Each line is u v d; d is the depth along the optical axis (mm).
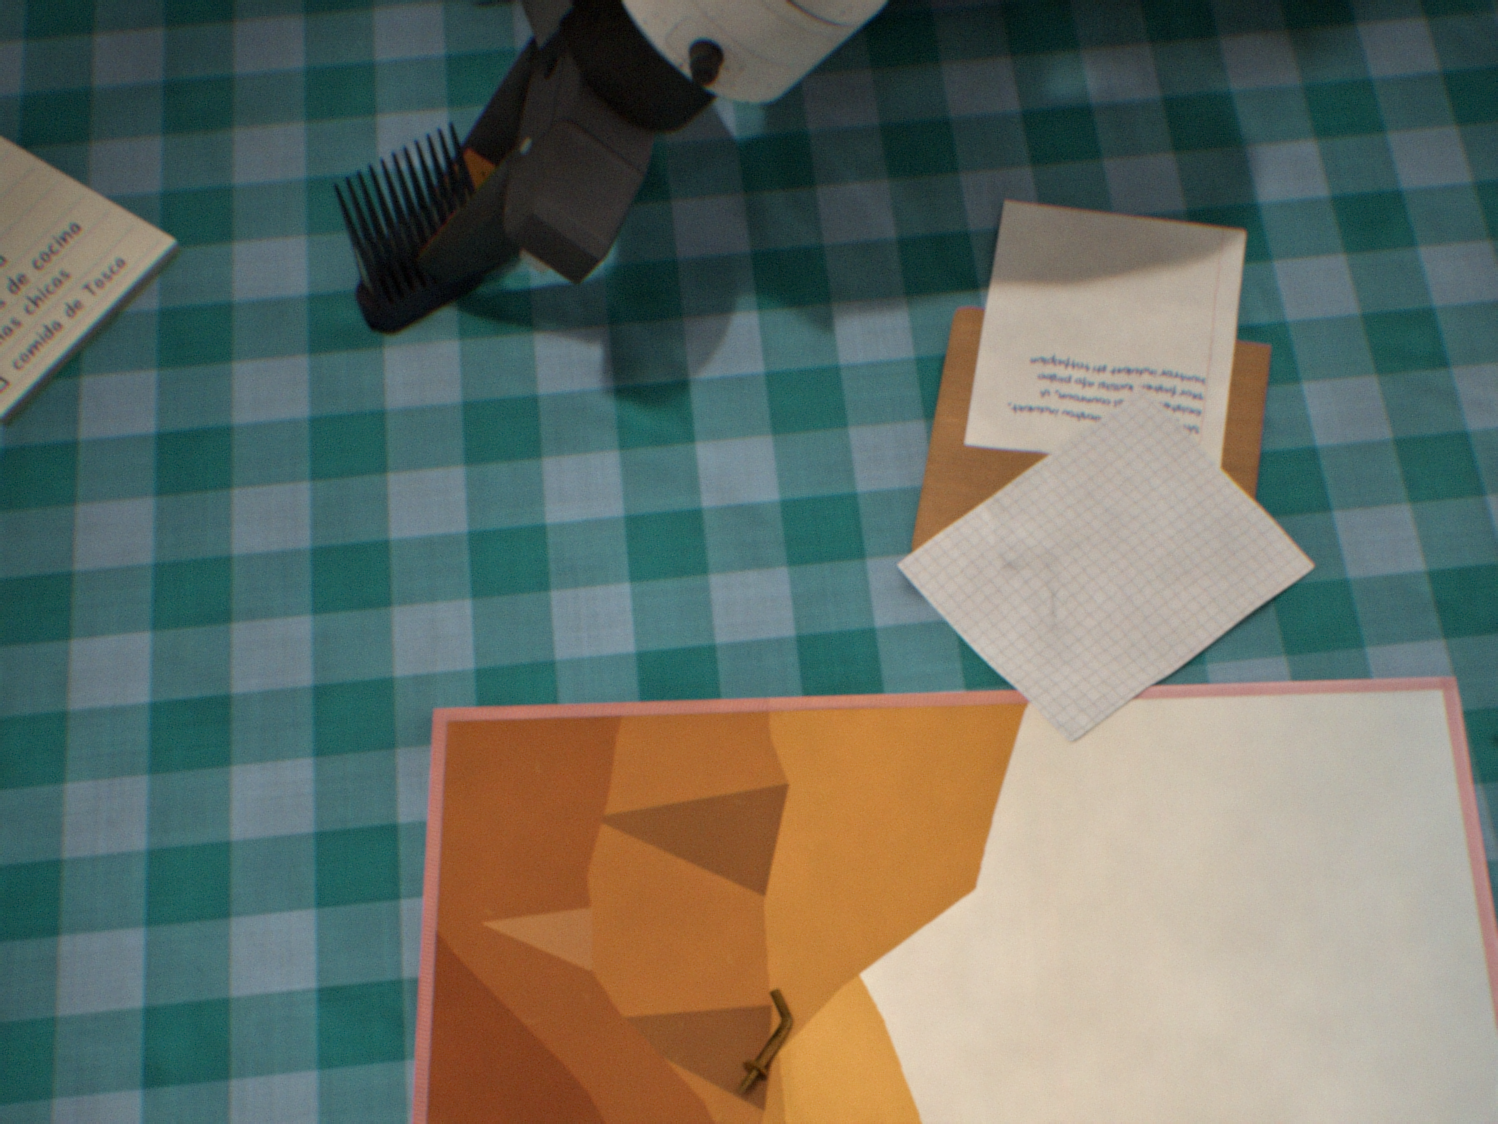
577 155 623
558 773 668
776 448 721
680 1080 628
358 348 739
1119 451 713
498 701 683
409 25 798
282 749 677
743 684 685
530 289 749
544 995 639
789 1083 627
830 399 729
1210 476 710
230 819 667
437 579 701
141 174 771
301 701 684
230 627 695
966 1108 623
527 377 734
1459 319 740
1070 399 722
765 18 579
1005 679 685
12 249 750
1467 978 638
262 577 702
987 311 737
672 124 643
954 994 638
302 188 767
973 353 732
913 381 732
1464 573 699
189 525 711
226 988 644
